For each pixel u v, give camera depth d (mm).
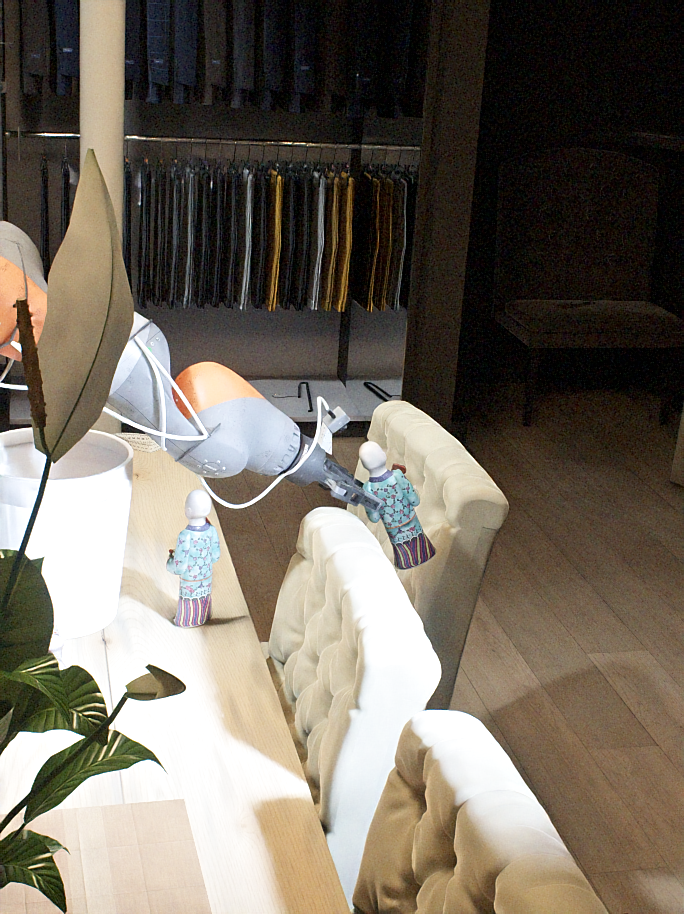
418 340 4762
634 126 6138
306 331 5922
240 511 4745
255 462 2103
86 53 3128
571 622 4090
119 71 3156
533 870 1318
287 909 1587
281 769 1861
